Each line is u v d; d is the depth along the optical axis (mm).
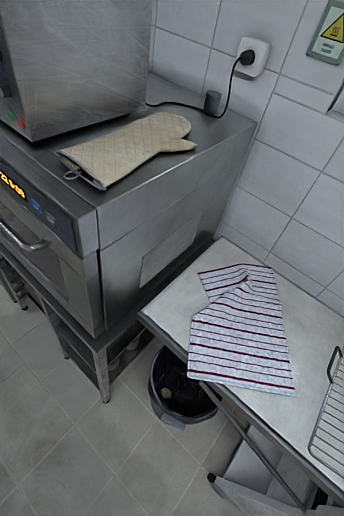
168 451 1364
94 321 779
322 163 839
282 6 708
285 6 704
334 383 815
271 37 758
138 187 562
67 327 1260
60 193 508
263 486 1232
